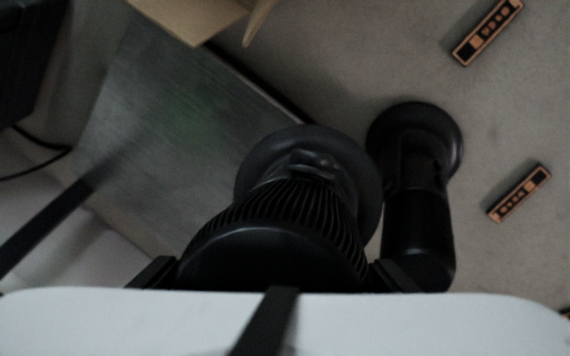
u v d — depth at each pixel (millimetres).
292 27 460
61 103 611
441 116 454
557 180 454
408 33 426
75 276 635
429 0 402
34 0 443
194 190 561
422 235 300
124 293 64
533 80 408
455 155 471
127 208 618
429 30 418
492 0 381
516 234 508
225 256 108
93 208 710
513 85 418
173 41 459
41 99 619
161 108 509
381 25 431
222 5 314
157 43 465
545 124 427
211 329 51
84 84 580
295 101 505
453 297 63
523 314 55
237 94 471
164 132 527
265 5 252
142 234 706
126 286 102
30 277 586
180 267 113
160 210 599
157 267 120
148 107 514
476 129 457
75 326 50
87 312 55
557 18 366
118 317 54
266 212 112
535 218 488
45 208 550
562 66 389
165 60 474
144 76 493
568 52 379
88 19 523
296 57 477
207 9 298
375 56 450
